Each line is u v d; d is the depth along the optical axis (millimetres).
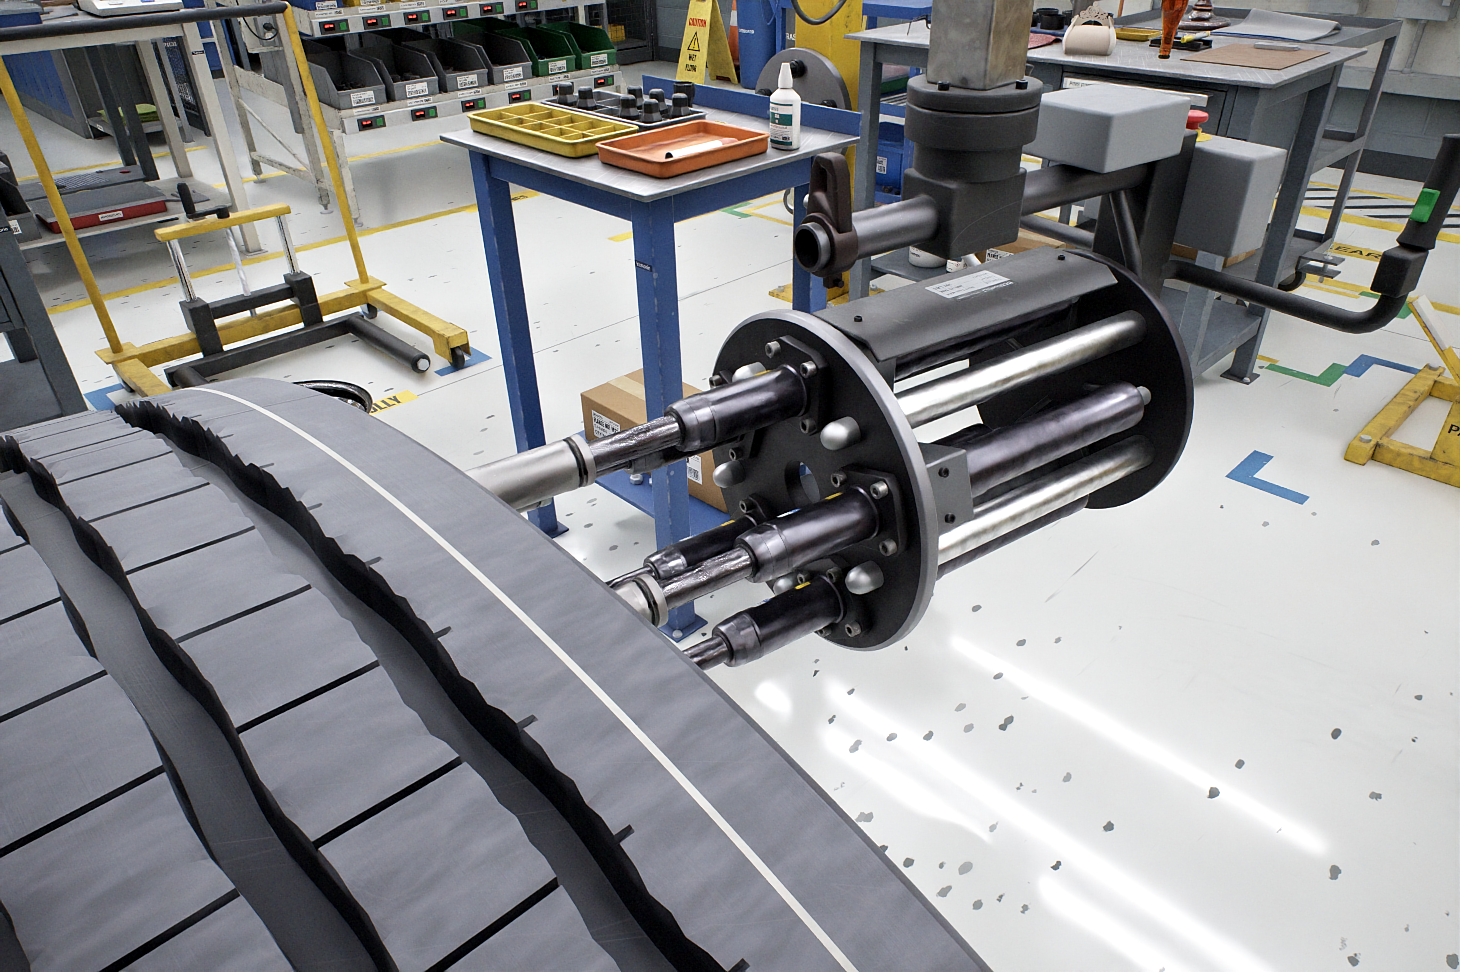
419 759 194
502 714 207
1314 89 2460
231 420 316
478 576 239
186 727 211
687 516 1845
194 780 201
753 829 197
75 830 174
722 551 1288
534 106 1882
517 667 216
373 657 213
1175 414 1321
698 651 1125
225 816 195
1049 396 1495
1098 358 1399
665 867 186
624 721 210
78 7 3669
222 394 355
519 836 186
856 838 202
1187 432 1326
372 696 204
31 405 2440
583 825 199
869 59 2810
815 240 1094
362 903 171
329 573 257
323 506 260
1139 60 2337
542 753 202
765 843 195
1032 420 1210
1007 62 1057
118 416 339
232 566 235
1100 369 1402
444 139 1796
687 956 181
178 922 163
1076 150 1204
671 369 1665
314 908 182
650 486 2065
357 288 3280
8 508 276
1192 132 1302
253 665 208
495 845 182
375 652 234
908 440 1038
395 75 4283
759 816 199
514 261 1924
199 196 4000
